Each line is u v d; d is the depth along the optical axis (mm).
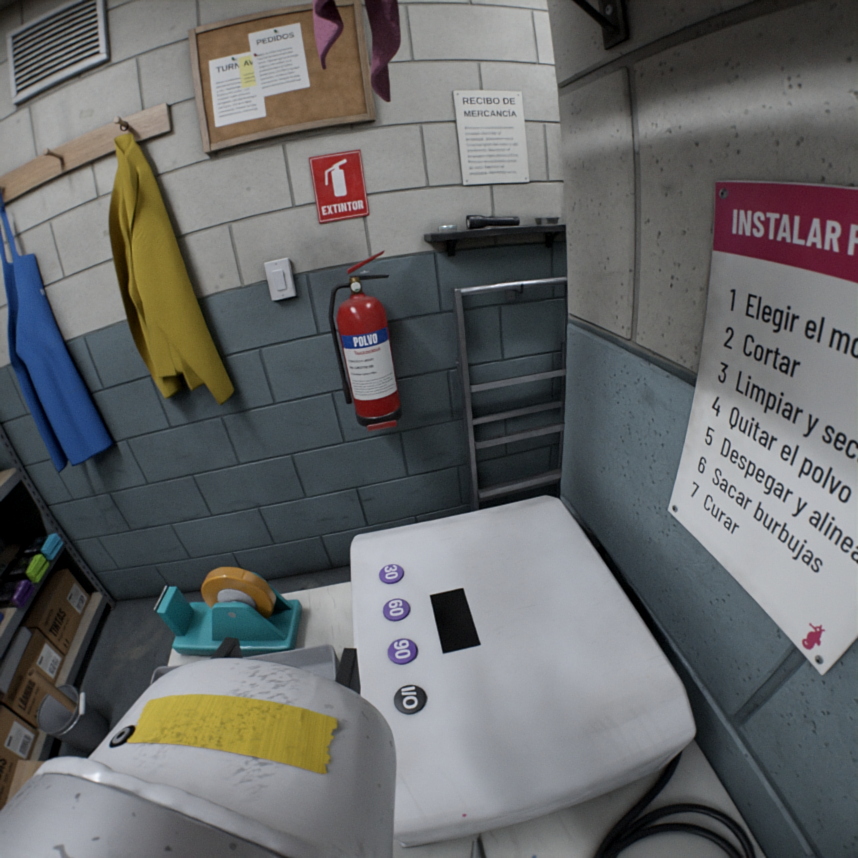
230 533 1498
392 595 292
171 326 982
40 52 557
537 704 205
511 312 1333
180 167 890
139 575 1498
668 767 214
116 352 1080
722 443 196
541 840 193
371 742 77
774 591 165
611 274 270
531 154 1089
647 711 189
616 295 271
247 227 1025
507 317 1338
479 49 898
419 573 309
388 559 325
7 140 651
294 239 1076
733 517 193
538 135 1062
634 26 154
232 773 53
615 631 239
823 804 110
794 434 146
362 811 58
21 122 644
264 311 1154
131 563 1460
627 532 319
